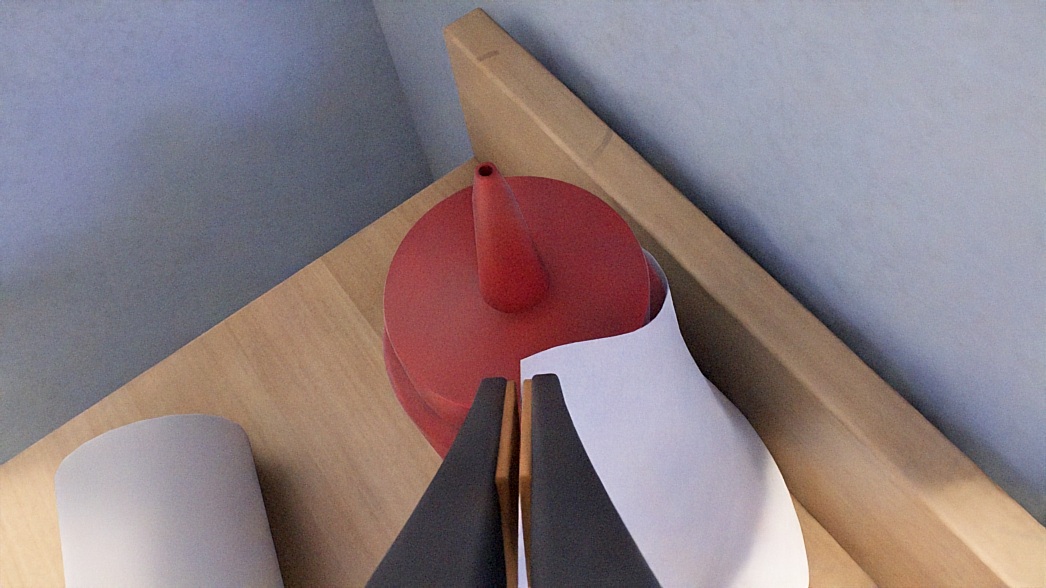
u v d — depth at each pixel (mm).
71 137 406
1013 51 140
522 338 125
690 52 224
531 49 315
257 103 466
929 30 152
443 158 558
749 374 246
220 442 260
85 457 243
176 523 234
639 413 131
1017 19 136
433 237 136
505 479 72
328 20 456
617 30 250
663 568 168
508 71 281
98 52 383
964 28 145
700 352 271
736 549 202
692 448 155
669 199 250
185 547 231
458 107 451
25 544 294
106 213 453
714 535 183
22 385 507
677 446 148
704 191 266
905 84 165
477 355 124
